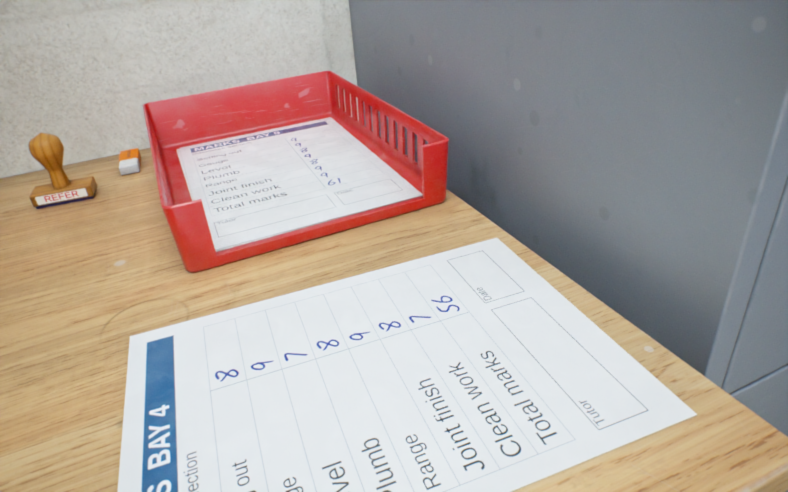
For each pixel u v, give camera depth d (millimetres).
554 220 466
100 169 684
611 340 345
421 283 415
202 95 717
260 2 726
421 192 546
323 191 562
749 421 286
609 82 370
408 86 663
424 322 375
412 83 650
